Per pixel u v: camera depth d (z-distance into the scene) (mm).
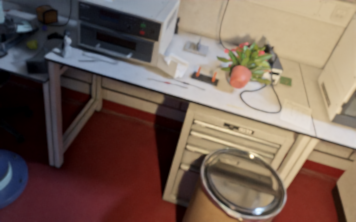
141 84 1533
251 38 2073
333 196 2390
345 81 1527
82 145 2339
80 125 2304
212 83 1644
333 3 1773
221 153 1610
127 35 1576
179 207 2072
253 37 2066
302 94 1756
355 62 1482
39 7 2129
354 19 1630
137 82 1540
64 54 1579
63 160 2196
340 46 1706
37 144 2266
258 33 2044
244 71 1569
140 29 1549
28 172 2065
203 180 1443
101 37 1731
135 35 1574
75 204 1946
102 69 1573
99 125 2544
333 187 2489
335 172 2557
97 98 2567
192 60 1827
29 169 2085
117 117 2662
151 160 2351
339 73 1620
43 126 2417
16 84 2755
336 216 2262
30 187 1980
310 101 1711
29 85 2767
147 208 2020
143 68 1654
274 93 1706
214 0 1986
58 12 2287
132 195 2076
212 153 1599
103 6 1530
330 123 1577
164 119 2642
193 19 2088
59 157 2067
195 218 1560
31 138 2300
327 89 1714
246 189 1452
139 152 2392
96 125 2537
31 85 2762
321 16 1827
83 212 1914
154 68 1675
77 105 2687
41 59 1806
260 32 2037
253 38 2070
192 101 1515
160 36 1552
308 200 2332
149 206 2035
